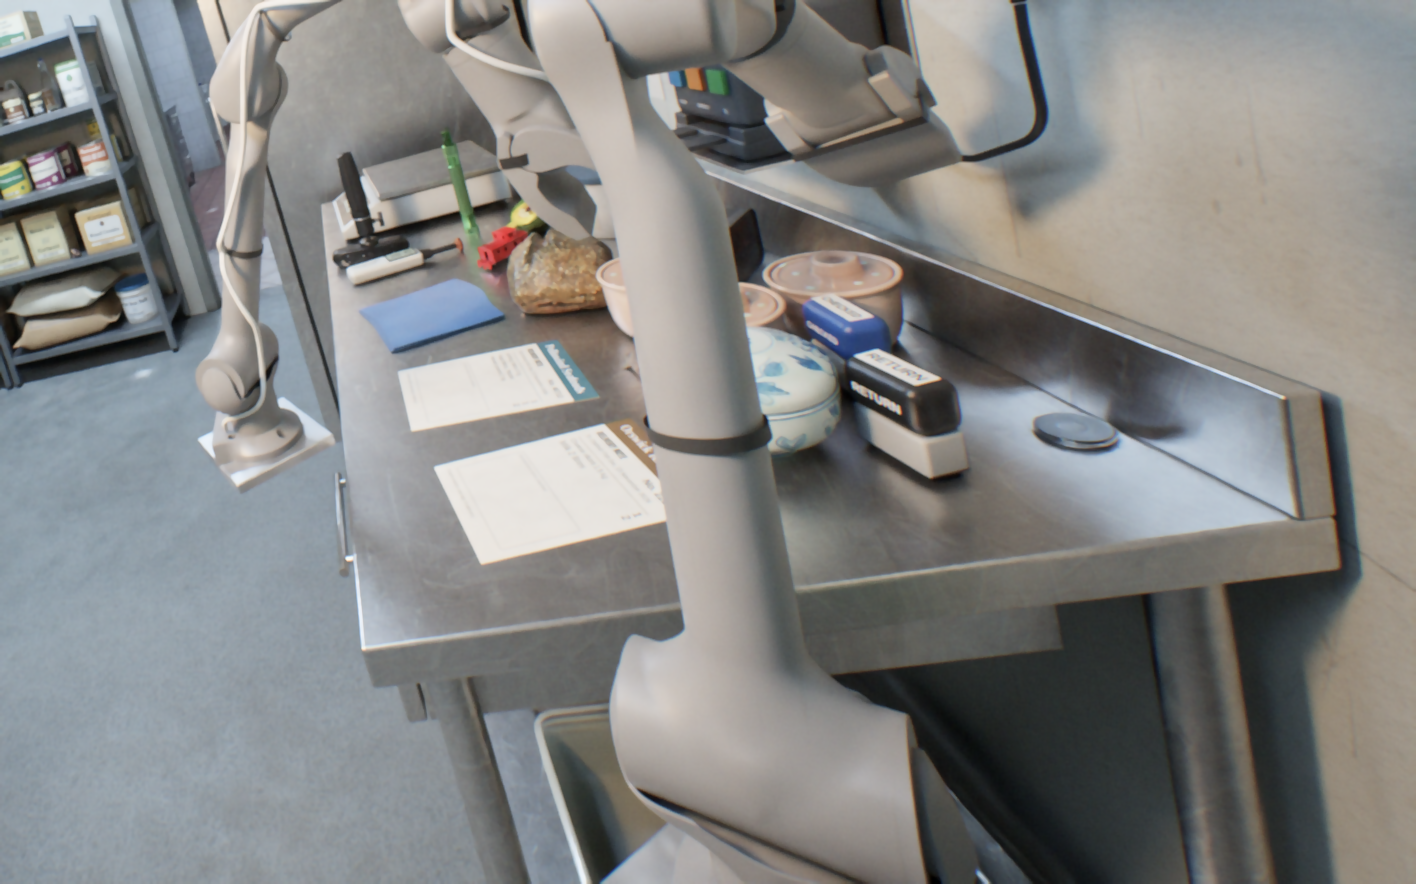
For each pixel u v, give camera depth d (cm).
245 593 194.1
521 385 89.0
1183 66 50.0
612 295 90.9
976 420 63.6
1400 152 40.9
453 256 135.8
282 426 90.0
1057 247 62.9
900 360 61.3
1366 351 44.7
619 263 95.5
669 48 32.2
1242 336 51.0
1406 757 48.5
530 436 79.4
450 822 127.4
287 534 211.5
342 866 125.9
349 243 161.2
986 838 80.3
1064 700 76.5
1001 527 53.5
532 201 67.6
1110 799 74.1
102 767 157.6
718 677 33.0
